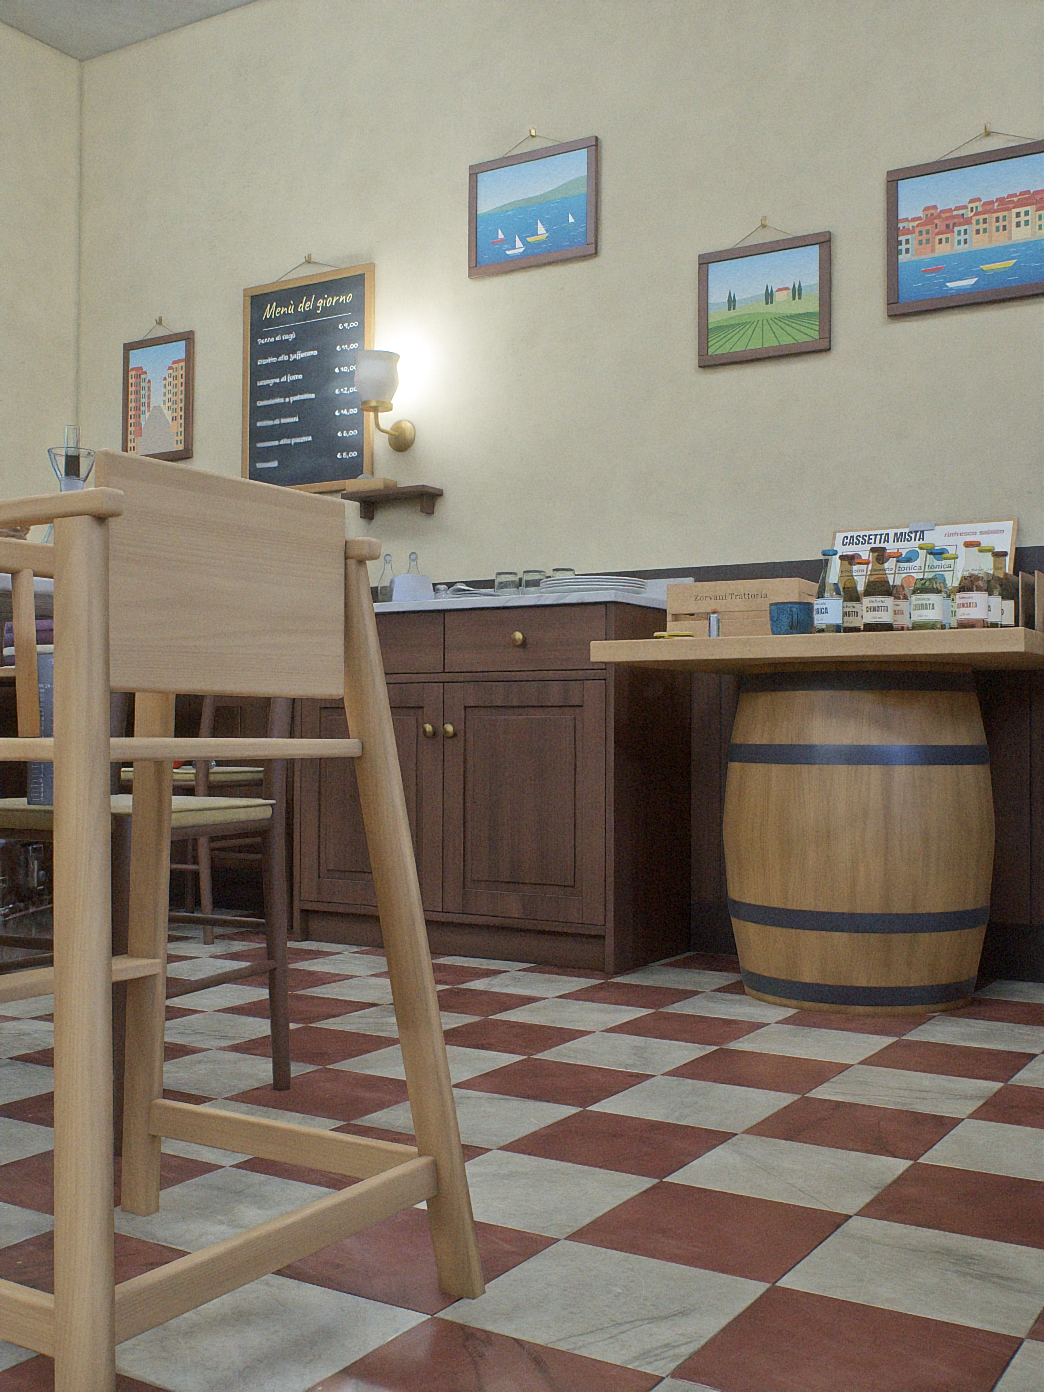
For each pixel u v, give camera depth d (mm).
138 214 4860
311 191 4464
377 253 4324
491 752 3570
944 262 3419
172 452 4726
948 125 3434
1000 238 3352
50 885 3317
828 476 3572
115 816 1926
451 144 4191
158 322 4785
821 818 2893
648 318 3843
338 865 3815
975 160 3381
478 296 4130
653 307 3836
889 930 2869
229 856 4244
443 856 3636
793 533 3617
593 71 3947
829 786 2893
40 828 1991
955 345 3414
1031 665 3091
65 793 1127
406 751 3706
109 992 1103
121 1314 1094
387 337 4298
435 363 4204
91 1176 1064
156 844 1620
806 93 3623
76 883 1109
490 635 3575
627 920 3439
